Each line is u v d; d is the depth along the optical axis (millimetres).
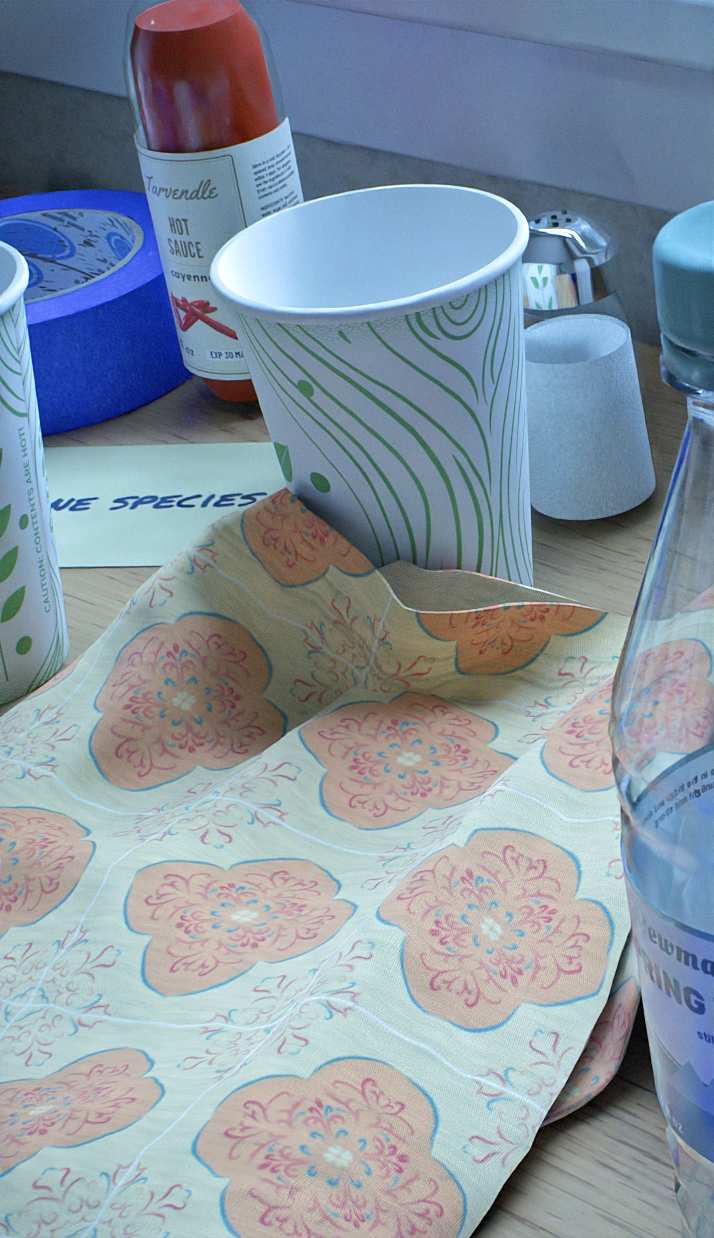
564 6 836
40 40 1070
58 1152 549
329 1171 537
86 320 877
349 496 704
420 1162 548
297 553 711
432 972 582
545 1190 559
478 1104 562
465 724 699
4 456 717
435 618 693
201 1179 532
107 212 946
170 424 887
